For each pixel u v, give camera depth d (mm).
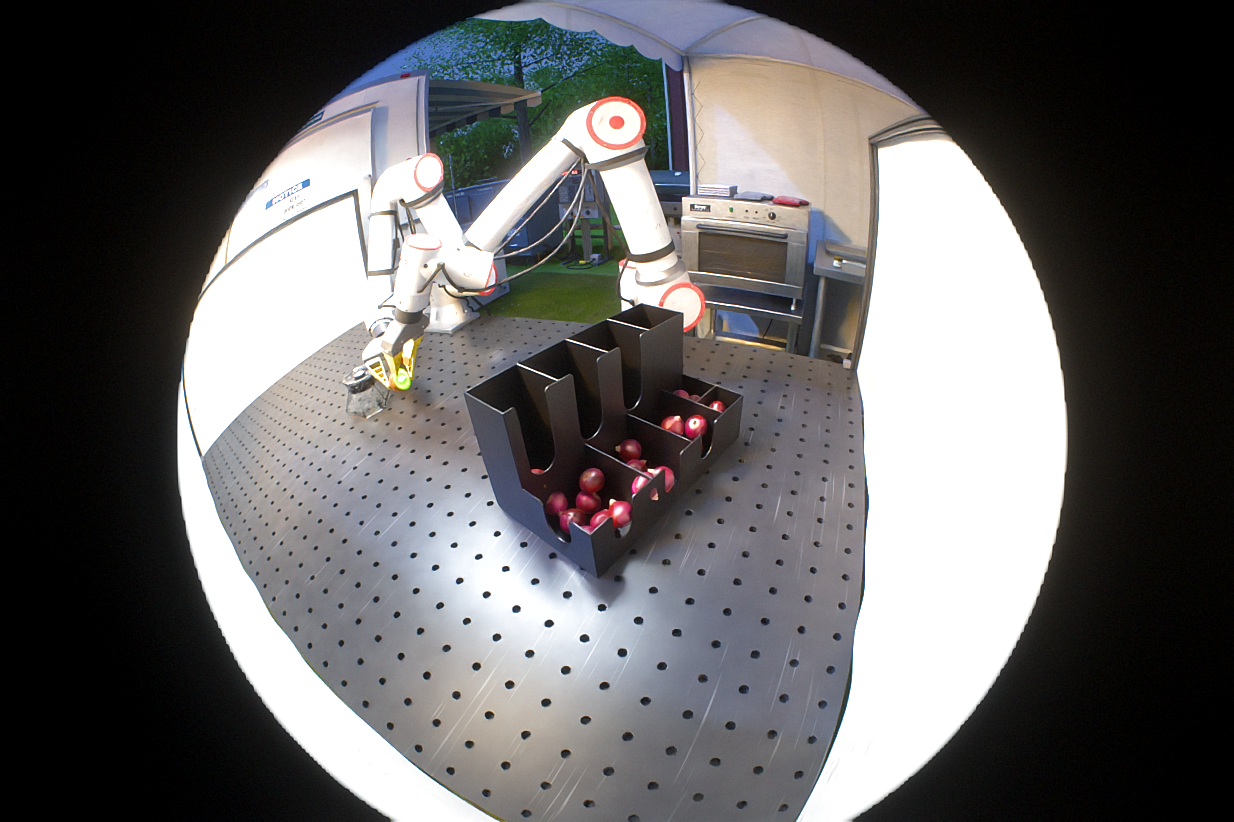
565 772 349
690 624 502
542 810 303
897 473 486
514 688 437
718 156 2126
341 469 786
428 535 640
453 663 461
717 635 485
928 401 399
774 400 894
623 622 511
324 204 1175
